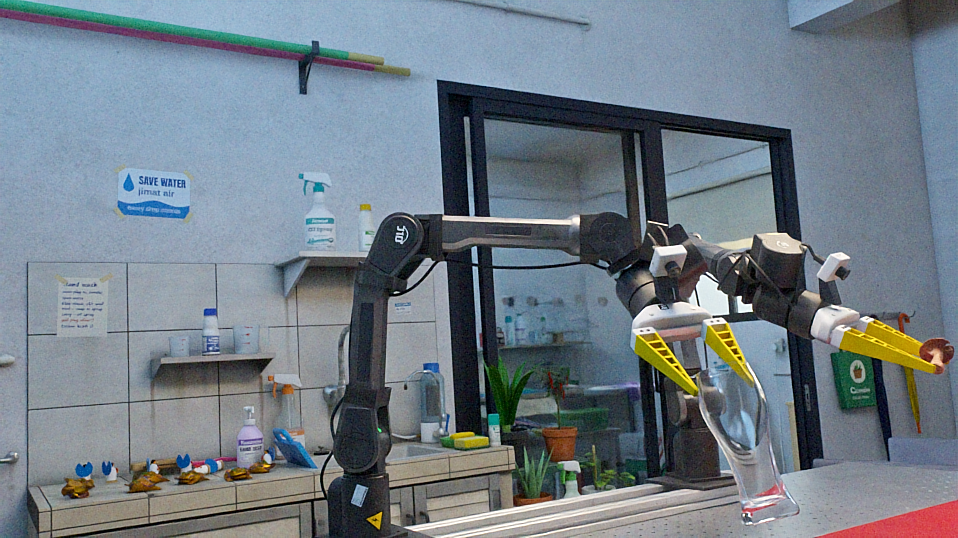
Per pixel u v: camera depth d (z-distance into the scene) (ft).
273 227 8.569
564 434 9.332
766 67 13.049
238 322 8.242
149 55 8.124
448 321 9.521
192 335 7.998
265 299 8.411
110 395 7.562
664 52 11.894
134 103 7.997
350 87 9.219
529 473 8.567
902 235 14.439
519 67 10.492
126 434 7.594
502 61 10.363
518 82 10.456
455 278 9.656
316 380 8.591
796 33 13.548
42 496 6.521
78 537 6.009
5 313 7.231
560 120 10.792
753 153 18.377
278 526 6.783
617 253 3.448
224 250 8.279
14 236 7.335
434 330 9.383
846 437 13.003
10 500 7.090
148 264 7.865
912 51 15.281
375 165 9.267
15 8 7.240
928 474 5.072
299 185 8.771
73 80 7.738
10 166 7.384
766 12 13.207
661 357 3.025
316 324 8.662
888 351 3.351
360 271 3.573
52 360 7.353
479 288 9.952
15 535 7.080
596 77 11.155
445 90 9.890
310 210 8.803
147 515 6.246
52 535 5.912
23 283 7.329
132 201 7.877
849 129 13.998
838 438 12.899
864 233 13.876
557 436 9.332
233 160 8.434
